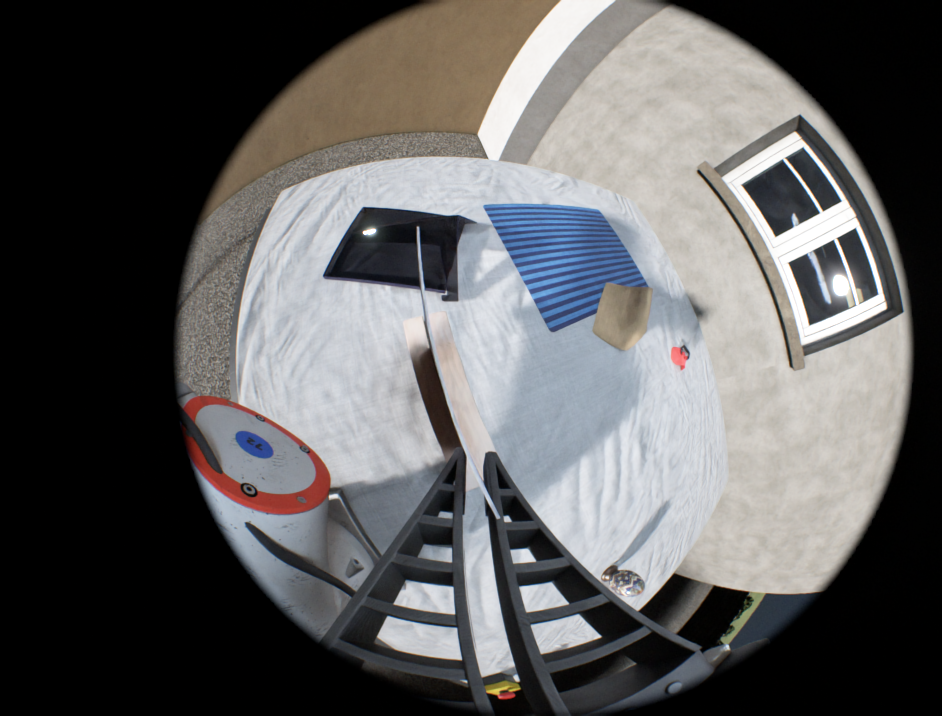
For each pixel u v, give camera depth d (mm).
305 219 165
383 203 253
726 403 860
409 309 249
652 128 672
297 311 158
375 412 198
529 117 1102
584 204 526
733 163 482
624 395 390
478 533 209
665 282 625
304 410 144
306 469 58
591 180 1197
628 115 722
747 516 658
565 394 329
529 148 1480
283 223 133
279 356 132
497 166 410
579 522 277
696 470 476
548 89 818
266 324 121
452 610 132
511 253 351
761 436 669
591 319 398
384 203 254
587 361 367
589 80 702
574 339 366
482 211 348
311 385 158
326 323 184
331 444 155
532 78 753
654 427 413
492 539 52
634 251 575
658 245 707
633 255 563
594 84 705
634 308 400
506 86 1004
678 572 1104
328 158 742
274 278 131
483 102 1266
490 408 270
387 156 1105
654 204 923
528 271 357
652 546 332
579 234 460
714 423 595
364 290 221
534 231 393
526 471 267
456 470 70
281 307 140
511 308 324
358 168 228
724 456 615
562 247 417
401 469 194
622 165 961
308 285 172
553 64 553
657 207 916
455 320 278
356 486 156
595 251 469
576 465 305
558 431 307
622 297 422
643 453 380
